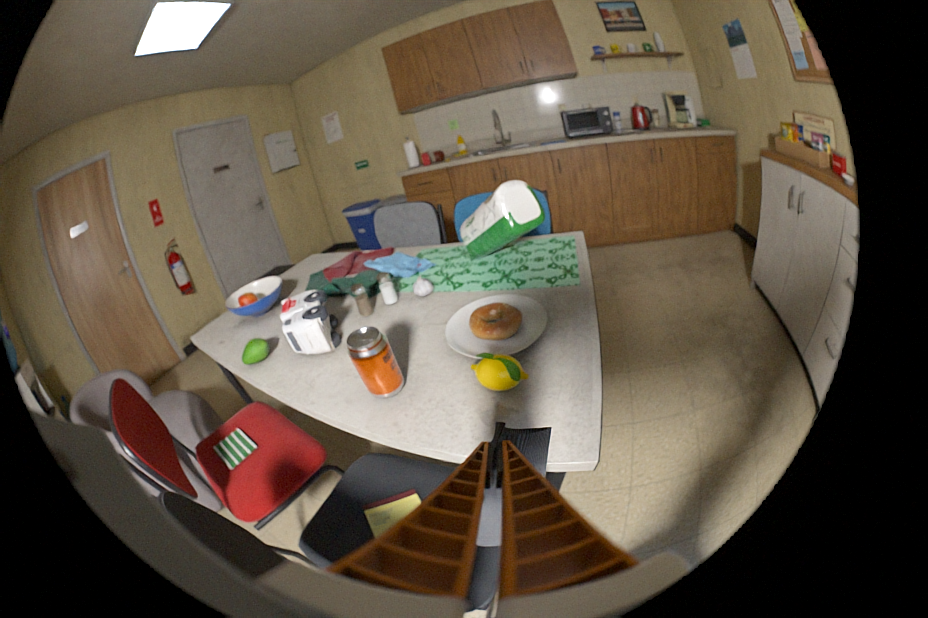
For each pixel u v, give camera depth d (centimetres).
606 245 214.5
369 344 40.2
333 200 382.2
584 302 53.0
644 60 178.7
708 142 136.9
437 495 5.2
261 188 303.6
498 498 8.4
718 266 124.3
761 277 74.4
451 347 53.0
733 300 92.1
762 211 73.8
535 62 202.4
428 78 244.0
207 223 237.6
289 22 180.9
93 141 111.5
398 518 37.4
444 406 39.2
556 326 49.4
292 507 66.7
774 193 59.5
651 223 183.6
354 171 351.9
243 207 280.0
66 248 87.5
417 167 258.2
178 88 186.2
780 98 45.8
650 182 174.2
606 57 187.9
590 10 181.5
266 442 61.7
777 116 55.7
